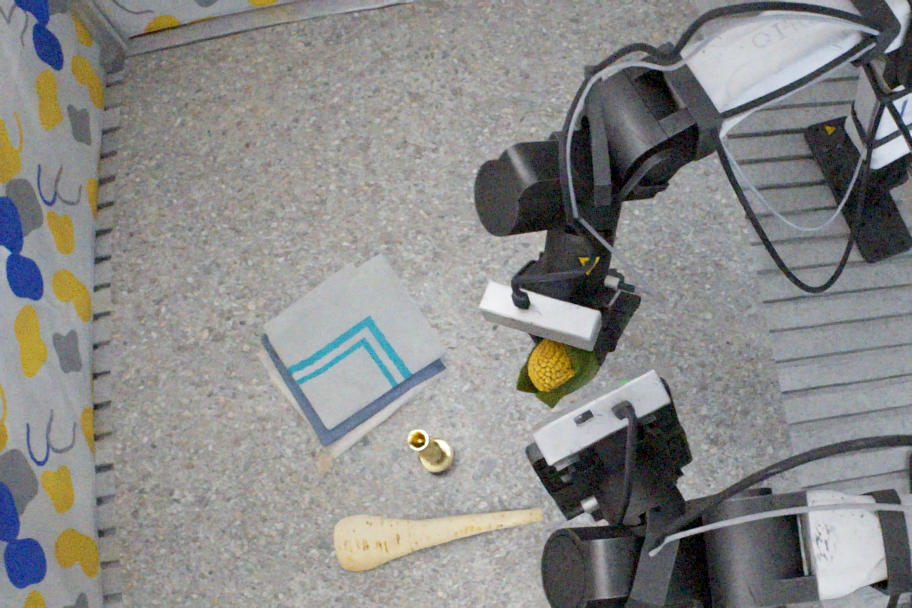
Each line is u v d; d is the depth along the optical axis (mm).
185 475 841
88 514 808
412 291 901
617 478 559
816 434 915
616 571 461
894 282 958
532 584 854
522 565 857
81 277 846
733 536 466
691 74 532
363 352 871
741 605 459
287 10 961
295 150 921
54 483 750
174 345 865
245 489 844
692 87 530
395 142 934
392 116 940
